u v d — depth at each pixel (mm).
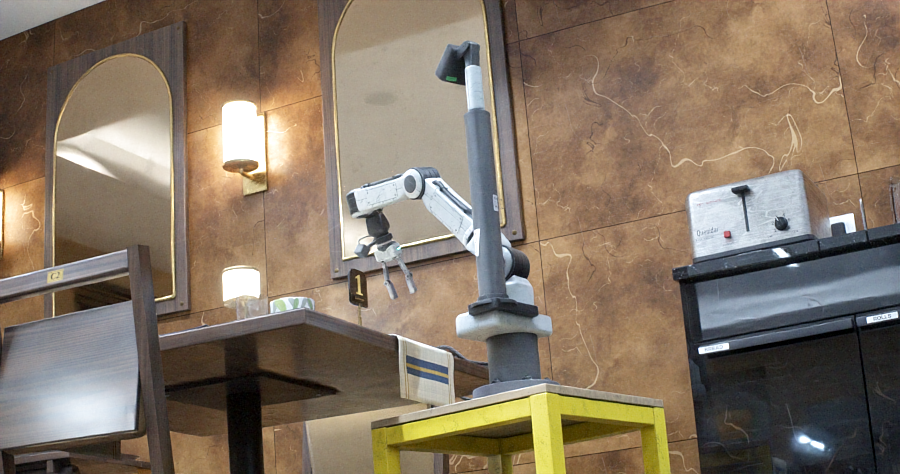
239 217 4331
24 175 4819
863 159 3472
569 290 3768
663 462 2631
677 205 3680
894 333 2926
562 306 3767
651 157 3745
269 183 4307
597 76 3873
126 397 2413
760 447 3007
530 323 2666
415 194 2889
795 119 3580
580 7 3946
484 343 3848
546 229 3840
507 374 2642
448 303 3928
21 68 4953
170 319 4368
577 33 3932
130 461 4002
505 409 2448
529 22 4012
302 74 4344
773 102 3618
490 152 2692
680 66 3764
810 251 3019
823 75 3570
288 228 4236
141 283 2434
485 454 2854
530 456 3710
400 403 3309
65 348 2523
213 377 2852
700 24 3764
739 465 3019
